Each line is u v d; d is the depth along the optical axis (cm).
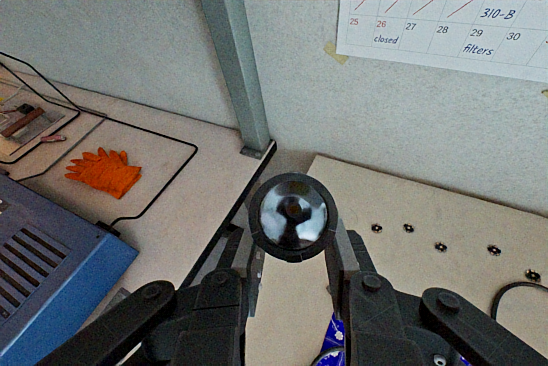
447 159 47.3
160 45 58.1
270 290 43.3
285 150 67.6
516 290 39.3
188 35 52.1
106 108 82.9
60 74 93.1
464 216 47.3
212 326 6.1
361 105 46.7
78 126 78.6
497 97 35.8
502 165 43.4
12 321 35.0
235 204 55.0
